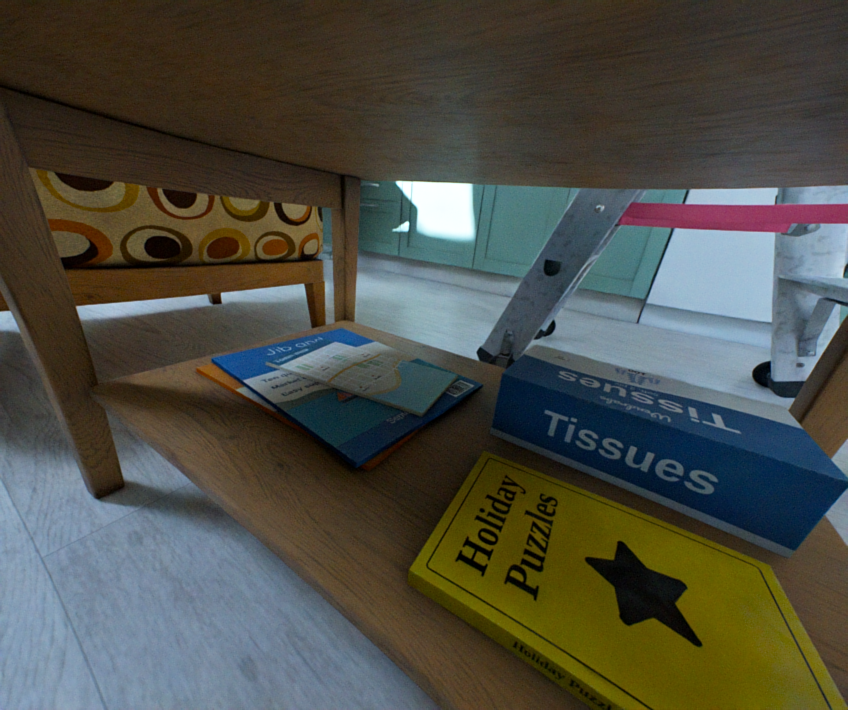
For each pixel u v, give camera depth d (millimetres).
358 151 318
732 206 545
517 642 164
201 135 331
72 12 132
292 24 112
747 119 163
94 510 387
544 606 178
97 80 209
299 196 487
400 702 258
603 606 181
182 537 363
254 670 268
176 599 309
